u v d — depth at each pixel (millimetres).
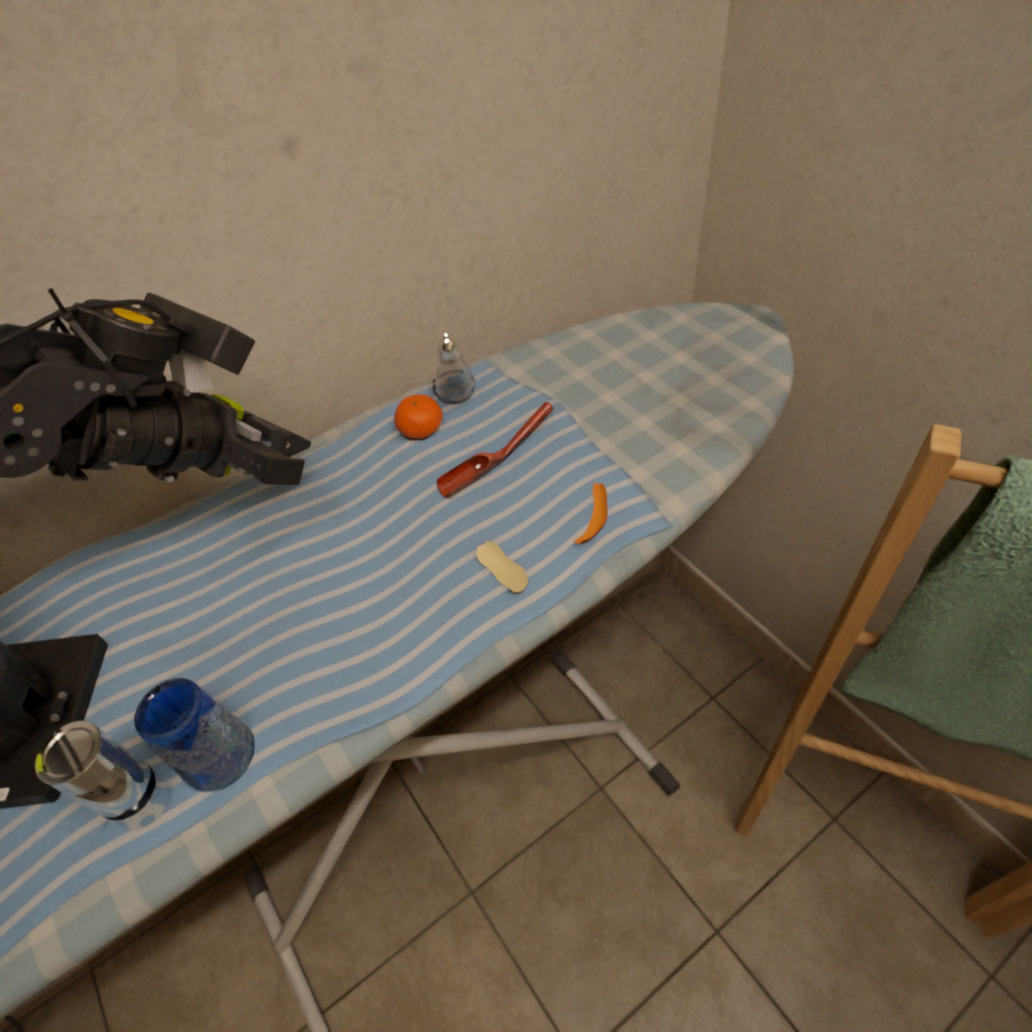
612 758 1429
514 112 777
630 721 1476
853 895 1244
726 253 1065
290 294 749
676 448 749
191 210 644
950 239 787
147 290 662
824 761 1394
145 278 655
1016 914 1098
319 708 588
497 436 779
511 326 968
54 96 539
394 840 1361
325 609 651
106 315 482
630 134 891
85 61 538
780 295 1021
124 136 580
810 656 1411
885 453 1008
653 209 995
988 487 613
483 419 798
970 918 1202
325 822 1392
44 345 496
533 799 1390
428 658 609
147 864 521
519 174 829
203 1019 1201
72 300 630
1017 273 748
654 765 1383
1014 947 1181
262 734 577
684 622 1614
